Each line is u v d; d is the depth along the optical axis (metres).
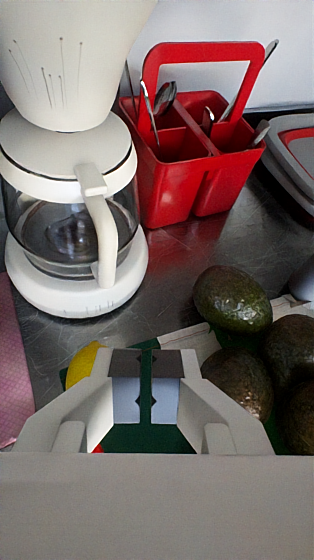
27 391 0.273
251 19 0.408
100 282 0.236
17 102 0.168
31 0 0.108
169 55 0.278
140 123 0.326
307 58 0.493
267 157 0.489
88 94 0.161
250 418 0.068
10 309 0.311
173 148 0.377
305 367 0.261
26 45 0.128
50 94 0.155
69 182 0.193
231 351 0.269
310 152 0.513
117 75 0.167
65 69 0.142
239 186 0.399
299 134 0.529
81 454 0.051
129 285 0.307
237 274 0.298
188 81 0.451
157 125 0.411
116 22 0.127
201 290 0.306
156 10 0.359
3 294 0.319
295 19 0.431
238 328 0.297
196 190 0.367
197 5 0.371
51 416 0.067
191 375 0.084
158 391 0.085
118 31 0.133
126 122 0.347
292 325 0.277
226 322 0.298
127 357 0.091
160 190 0.339
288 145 0.514
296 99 0.559
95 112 0.175
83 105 0.166
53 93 0.154
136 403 0.086
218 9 0.383
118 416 0.088
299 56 0.484
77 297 0.281
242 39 0.427
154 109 0.381
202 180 0.379
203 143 0.339
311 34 0.460
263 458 0.051
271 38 0.442
